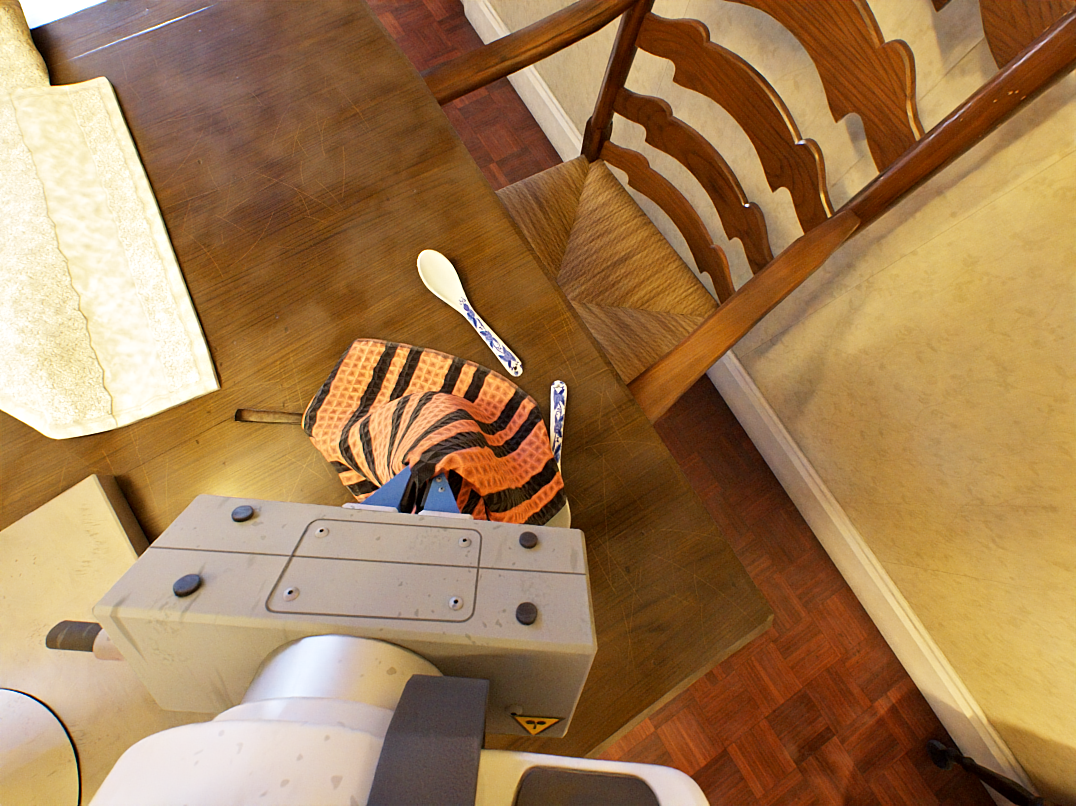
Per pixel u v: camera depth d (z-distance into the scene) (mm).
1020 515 620
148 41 432
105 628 112
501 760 86
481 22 1352
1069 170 419
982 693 853
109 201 384
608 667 313
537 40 526
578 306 724
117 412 340
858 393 770
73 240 367
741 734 972
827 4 420
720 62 529
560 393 350
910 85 393
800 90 608
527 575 131
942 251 548
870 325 686
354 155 408
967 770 881
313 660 105
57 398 325
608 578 327
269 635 112
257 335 364
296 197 396
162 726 282
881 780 959
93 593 299
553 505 311
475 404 351
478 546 137
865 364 729
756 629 322
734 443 1125
